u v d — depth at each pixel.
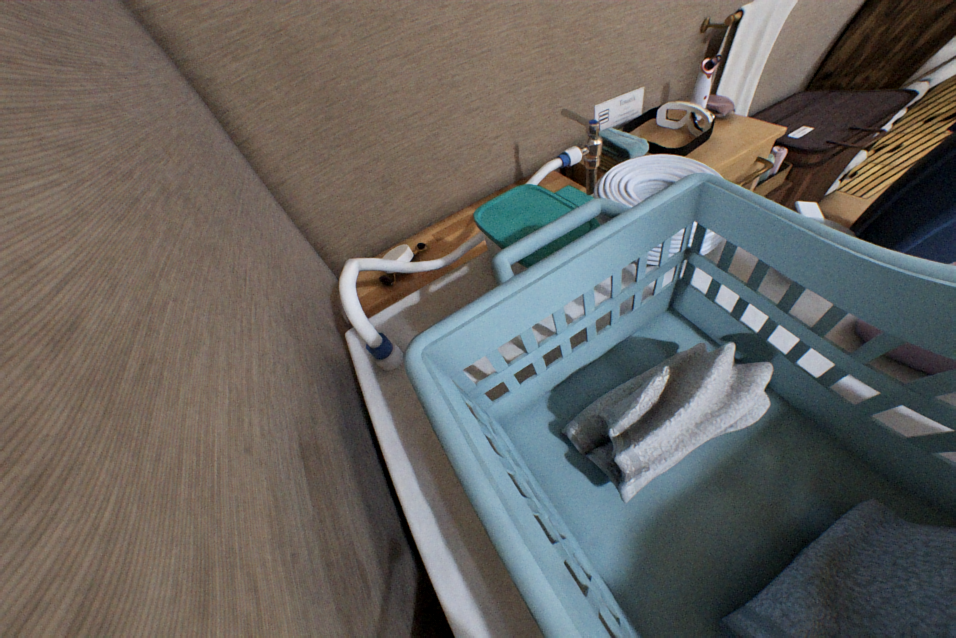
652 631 0.176
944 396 0.209
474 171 0.769
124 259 0.162
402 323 0.403
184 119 0.332
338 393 0.400
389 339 0.364
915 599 0.130
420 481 0.283
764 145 0.697
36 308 0.109
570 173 0.862
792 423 0.222
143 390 0.137
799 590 0.142
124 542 0.097
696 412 0.204
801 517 0.187
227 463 0.168
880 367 0.229
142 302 0.162
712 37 0.781
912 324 0.151
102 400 0.115
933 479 0.170
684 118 0.754
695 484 0.221
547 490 0.249
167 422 0.142
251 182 0.490
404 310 0.416
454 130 0.675
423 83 0.578
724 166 0.673
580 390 0.291
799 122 0.994
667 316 0.311
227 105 0.450
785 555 0.179
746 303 0.239
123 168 0.194
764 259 0.211
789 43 0.937
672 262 0.271
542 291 0.217
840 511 0.183
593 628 0.110
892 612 0.130
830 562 0.148
